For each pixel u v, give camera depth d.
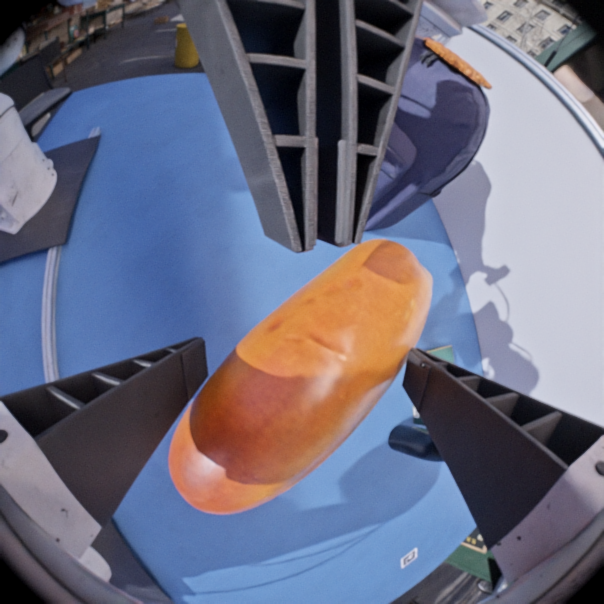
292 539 0.274
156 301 0.308
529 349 0.442
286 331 0.081
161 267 0.322
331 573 0.263
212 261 0.359
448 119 0.220
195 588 0.161
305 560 0.262
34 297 0.207
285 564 0.247
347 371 0.074
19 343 0.175
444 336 0.536
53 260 0.222
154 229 0.329
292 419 0.067
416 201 0.392
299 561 0.258
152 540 0.183
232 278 0.365
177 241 0.342
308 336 0.078
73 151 0.250
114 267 0.289
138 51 1.242
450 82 0.179
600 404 0.198
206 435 0.067
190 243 0.350
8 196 0.124
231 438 0.065
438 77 0.184
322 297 0.089
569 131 0.188
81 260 0.263
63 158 0.237
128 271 0.298
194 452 0.066
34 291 0.208
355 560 0.291
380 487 0.365
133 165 0.332
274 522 0.277
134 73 1.162
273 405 0.068
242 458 0.063
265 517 0.275
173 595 0.131
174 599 0.125
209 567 0.198
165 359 0.065
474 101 0.177
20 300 0.189
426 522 0.380
